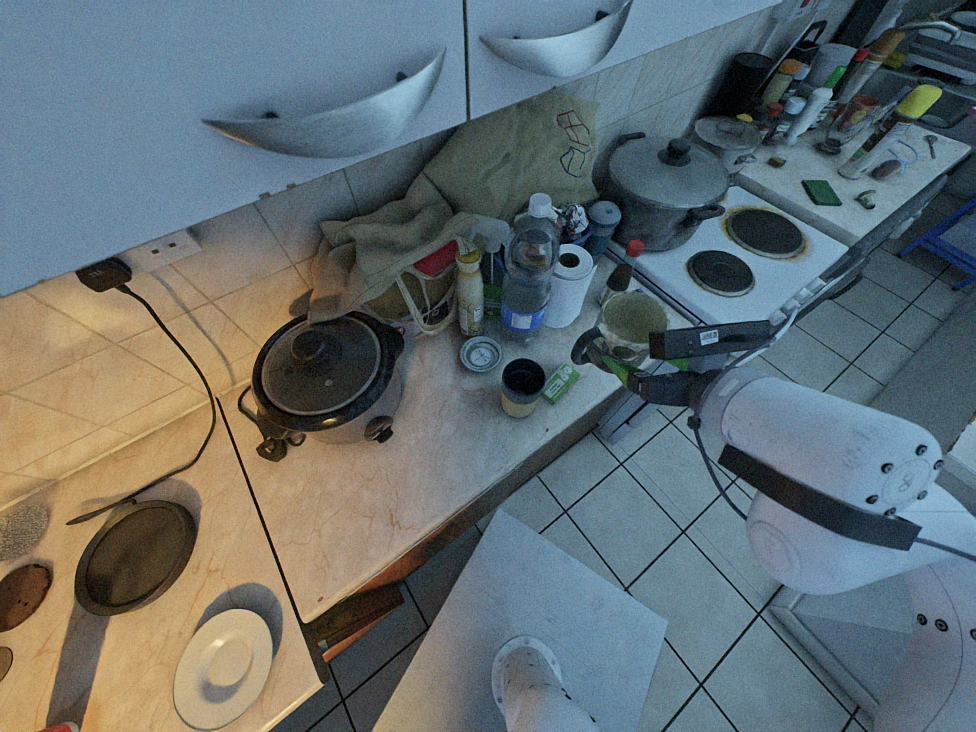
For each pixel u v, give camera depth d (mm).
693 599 1268
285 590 572
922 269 2064
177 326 590
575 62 284
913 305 1931
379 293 596
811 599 1156
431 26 234
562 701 374
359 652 1201
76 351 526
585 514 1413
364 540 608
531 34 279
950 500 249
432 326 775
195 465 675
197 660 516
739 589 1282
